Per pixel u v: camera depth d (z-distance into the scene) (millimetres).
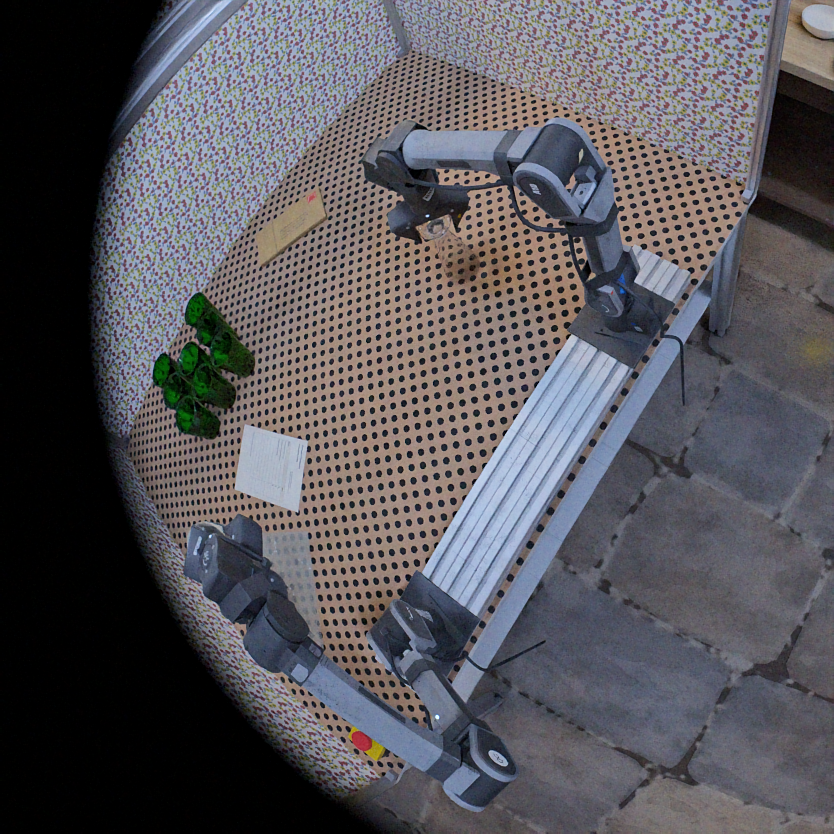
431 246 1076
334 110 1212
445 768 384
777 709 1300
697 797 1155
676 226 1125
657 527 1527
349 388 932
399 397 935
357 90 1257
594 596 1425
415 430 912
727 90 968
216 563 342
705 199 1157
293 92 1046
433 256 1066
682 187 1167
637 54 993
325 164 1163
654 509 1549
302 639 369
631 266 867
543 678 1297
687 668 1349
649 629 1394
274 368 929
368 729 364
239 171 984
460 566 782
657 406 1682
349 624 734
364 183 1140
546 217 1119
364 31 1167
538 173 580
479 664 1107
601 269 782
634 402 1443
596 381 938
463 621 736
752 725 1275
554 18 1003
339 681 371
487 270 1060
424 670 546
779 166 1815
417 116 1234
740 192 1169
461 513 821
